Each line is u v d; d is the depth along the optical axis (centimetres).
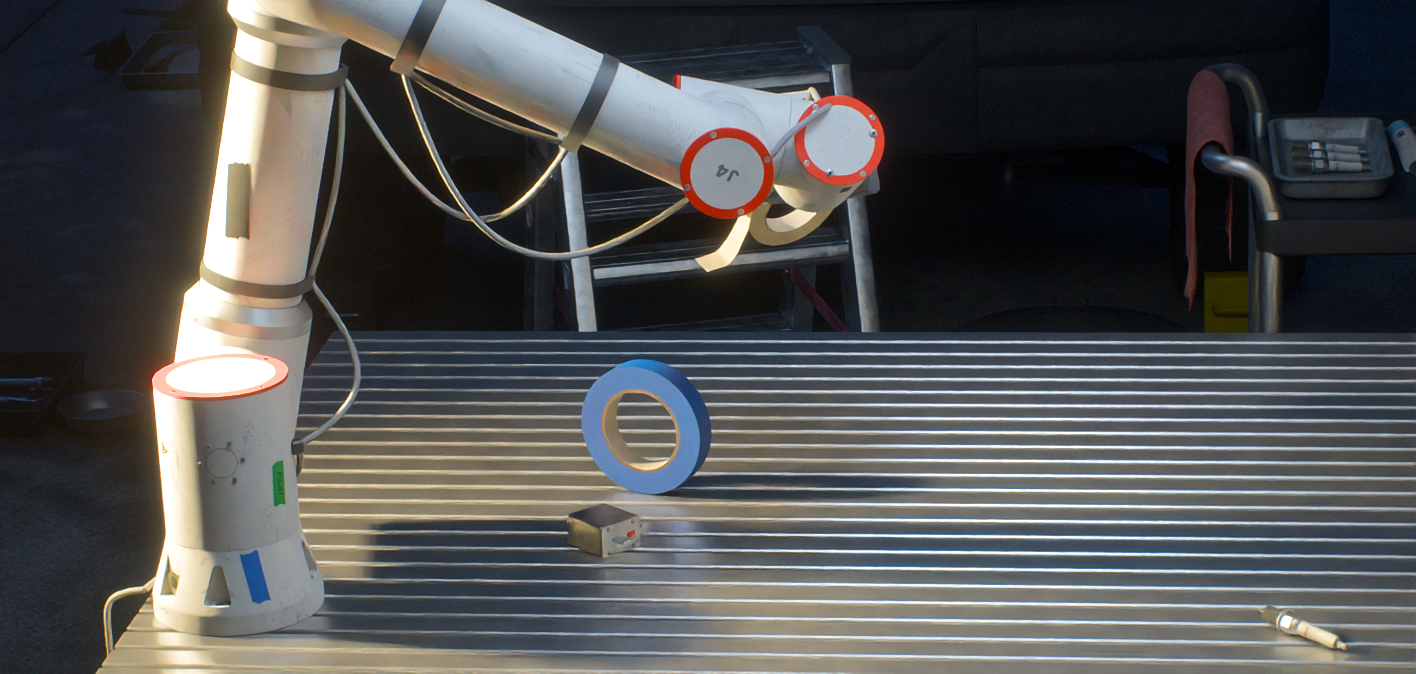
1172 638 326.9
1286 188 435.7
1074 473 365.5
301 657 330.4
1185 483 361.8
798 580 342.6
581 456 375.3
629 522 350.6
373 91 607.2
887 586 340.9
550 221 557.4
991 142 598.0
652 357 403.1
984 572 343.6
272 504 335.3
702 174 327.9
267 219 341.6
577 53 327.0
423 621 337.0
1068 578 340.6
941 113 597.4
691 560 348.2
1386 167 437.3
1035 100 594.8
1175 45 593.2
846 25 593.0
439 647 331.3
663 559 348.7
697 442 360.4
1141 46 592.9
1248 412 379.8
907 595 338.3
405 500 365.9
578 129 327.2
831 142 338.6
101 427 631.2
